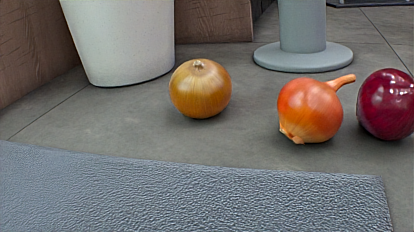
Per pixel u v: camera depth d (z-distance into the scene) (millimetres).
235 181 297
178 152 364
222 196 280
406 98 283
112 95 556
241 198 274
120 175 327
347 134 352
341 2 1174
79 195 301
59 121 483
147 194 294
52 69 704
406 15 962
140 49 560
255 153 343
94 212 277
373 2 1170
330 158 316
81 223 265
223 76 407
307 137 321
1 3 549
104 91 581
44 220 270
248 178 299
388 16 955
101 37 535
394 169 282
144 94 541
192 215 263
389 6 1143
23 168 357
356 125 367
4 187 323
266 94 481
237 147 359
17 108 564
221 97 402
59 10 708
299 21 557
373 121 304
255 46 736
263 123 401
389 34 740
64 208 285
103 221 265
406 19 901
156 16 554
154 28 560
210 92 393
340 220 233
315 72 539
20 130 470
